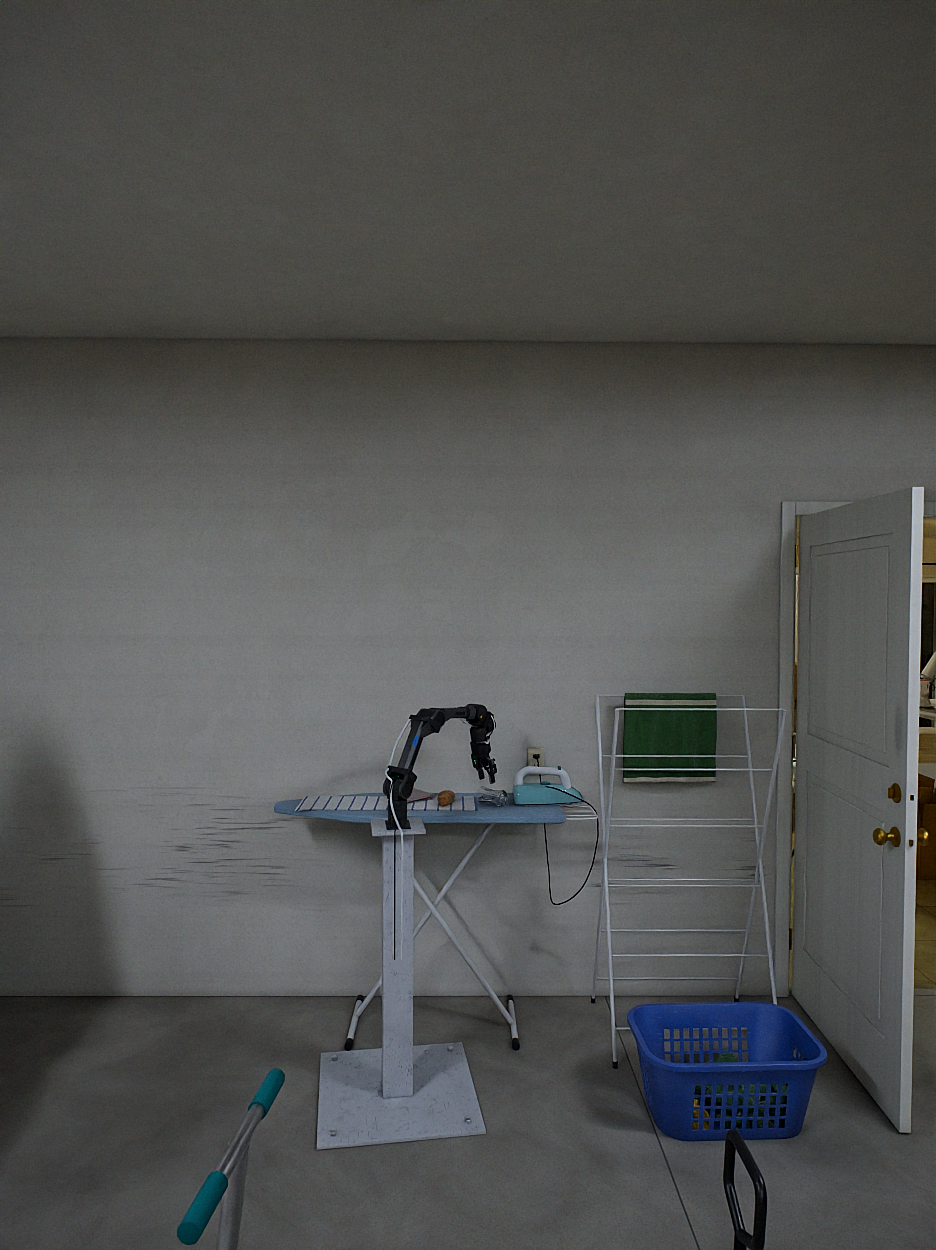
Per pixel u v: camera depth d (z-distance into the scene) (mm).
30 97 1765
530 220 2325
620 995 3493
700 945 3490
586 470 3427
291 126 1868
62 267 2669
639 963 3490
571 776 3464
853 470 3439
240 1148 1212
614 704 3457
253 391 3403
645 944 3488
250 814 3454
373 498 3421
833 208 2246
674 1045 3103
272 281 2779
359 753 3451
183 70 1672
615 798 3468
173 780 3446
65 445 3401
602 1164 2445
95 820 3447
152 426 3403
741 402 3426
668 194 2173
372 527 3424
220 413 3404
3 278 2763
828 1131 2602
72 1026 3221
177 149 1966
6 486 3403
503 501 3427
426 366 3407
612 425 3423
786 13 1503
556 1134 2582
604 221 2329
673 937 3488
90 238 2453
